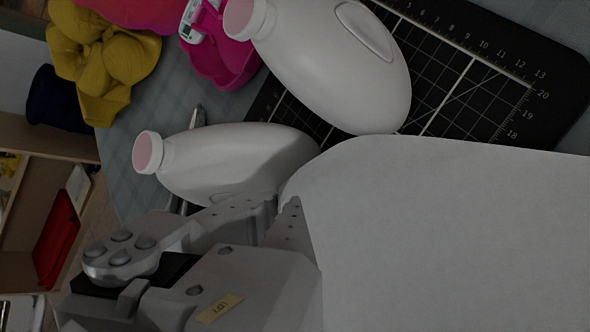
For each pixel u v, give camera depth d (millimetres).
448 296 189
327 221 220
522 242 173
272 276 131
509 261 176
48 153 2192
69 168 2660
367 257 212
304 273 136
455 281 188
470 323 183
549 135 197
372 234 209
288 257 140
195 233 160
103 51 420
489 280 180
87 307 130
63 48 494
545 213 169
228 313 117
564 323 161
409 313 200
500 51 216
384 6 266
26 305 2821
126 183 461
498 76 215
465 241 186
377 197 205
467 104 223
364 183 205
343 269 219
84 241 2583
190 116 396
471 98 222
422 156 192
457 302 187
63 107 2172
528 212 173
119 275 133
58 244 2567
